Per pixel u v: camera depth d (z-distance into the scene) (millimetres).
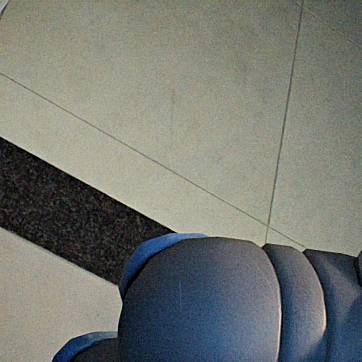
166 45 1796
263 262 96
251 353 90
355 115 2046
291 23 2055
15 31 1597
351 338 92
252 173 1783
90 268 1480
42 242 1450
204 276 92
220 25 1913
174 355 90
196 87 1795
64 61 1631
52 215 1481
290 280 94
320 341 92
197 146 1730
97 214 1533
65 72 1622
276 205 1783
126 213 1568
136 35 1761
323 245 1812
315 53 2058
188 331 90
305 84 1991
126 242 1543
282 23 2036
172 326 90
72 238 1485
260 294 92
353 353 92
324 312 93
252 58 1928
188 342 89
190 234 102
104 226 1531
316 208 1845
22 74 1566
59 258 1457
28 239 1437
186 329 90
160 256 98
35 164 1504
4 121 1505
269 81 1928
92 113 1618
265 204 1768
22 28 1608
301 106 1952
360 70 2128
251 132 1830
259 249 98
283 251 99
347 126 2013
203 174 1708
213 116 1788
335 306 94
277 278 95
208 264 94
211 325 90
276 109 1903
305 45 2049
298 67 2002
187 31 1848
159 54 1775
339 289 95
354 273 98
